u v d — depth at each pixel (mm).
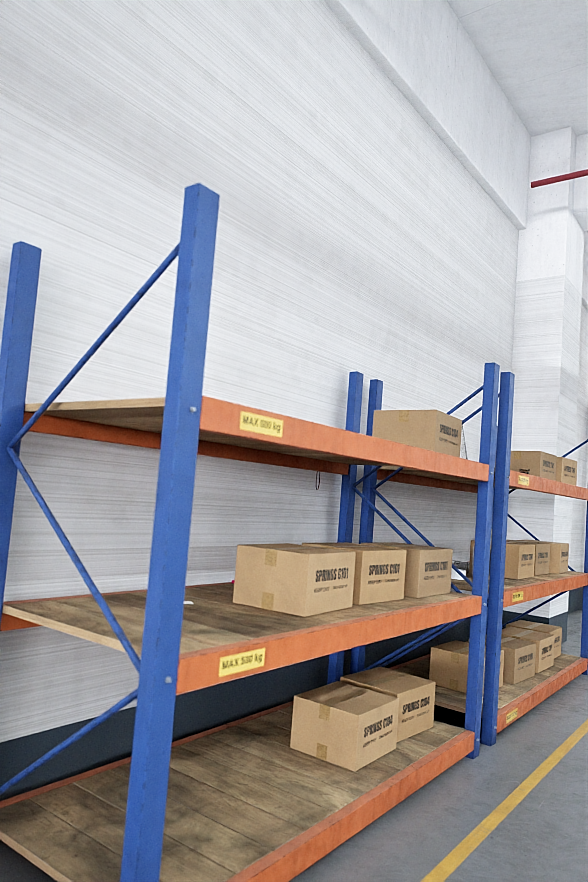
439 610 2553
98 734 2298
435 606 2523
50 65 2108
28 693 2080
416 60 4041
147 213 2439
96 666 2286
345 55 3518
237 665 1597
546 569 4310
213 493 2747
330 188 3421
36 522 2093
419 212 4261
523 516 5570
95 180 2253
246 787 2158
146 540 2459
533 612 5435
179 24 2553
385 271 3908
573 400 5878
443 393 4609
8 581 2020
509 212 5537
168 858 1712
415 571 2714
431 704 2882
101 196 2273
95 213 2255
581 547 7929
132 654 1475
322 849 1913
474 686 2899
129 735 2408
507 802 2466
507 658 3765
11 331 1900
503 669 3774
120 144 2335
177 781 2165
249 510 2936
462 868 1988
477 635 2915
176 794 2073
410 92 4034
